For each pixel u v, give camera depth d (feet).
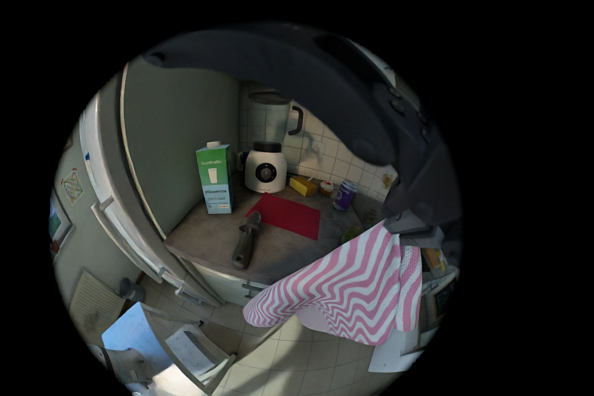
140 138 0.390
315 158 1.796
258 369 1.576
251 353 1.950
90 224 0.976
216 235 0.953
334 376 0.987
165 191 0.796
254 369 1.574
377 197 1.771
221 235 0.956
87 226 0.870
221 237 0.941
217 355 1.452
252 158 1.232
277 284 0.426
